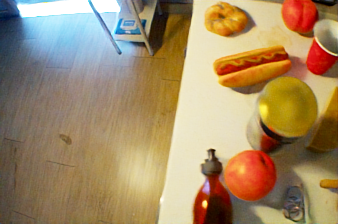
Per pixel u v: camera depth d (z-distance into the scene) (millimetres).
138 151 1429
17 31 1859
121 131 1476
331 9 595
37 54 1742
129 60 1603
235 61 501
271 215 450
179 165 504
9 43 1835
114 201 1367
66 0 1862
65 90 1611
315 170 460
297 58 532
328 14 554
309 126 339
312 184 453
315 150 452
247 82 500
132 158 1423
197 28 587
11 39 1844
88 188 1407
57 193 1423
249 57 507
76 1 1836
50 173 1465
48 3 1888
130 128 1474
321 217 431
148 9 1505
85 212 1370
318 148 446
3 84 1720
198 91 542
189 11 1621
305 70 521
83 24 1751
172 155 512
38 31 1811
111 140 1469
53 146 1512
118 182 1395
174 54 1570
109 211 1355
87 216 1362
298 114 345
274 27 562
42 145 1525
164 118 1462
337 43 455
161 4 1598
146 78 1549
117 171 1413
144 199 1349
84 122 1526
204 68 555
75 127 1525
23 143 1550
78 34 1731
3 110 1652
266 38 556
